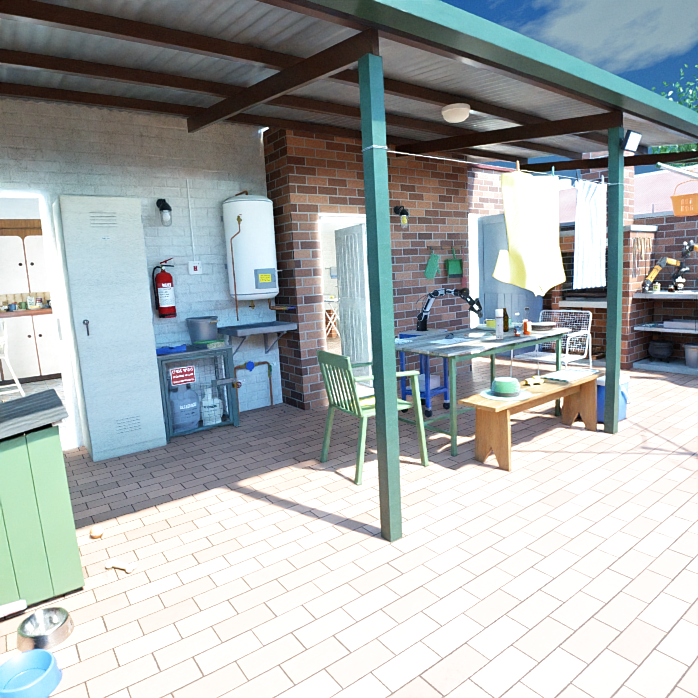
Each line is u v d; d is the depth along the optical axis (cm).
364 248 530.7
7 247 668.8
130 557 232.2
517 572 205.5
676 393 460.5
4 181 353.5
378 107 207.6
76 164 380.7
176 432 407.6
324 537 243.2
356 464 304.0
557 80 261.5
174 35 224.1
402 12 184.6
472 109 346.4
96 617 189.3
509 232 278.8
